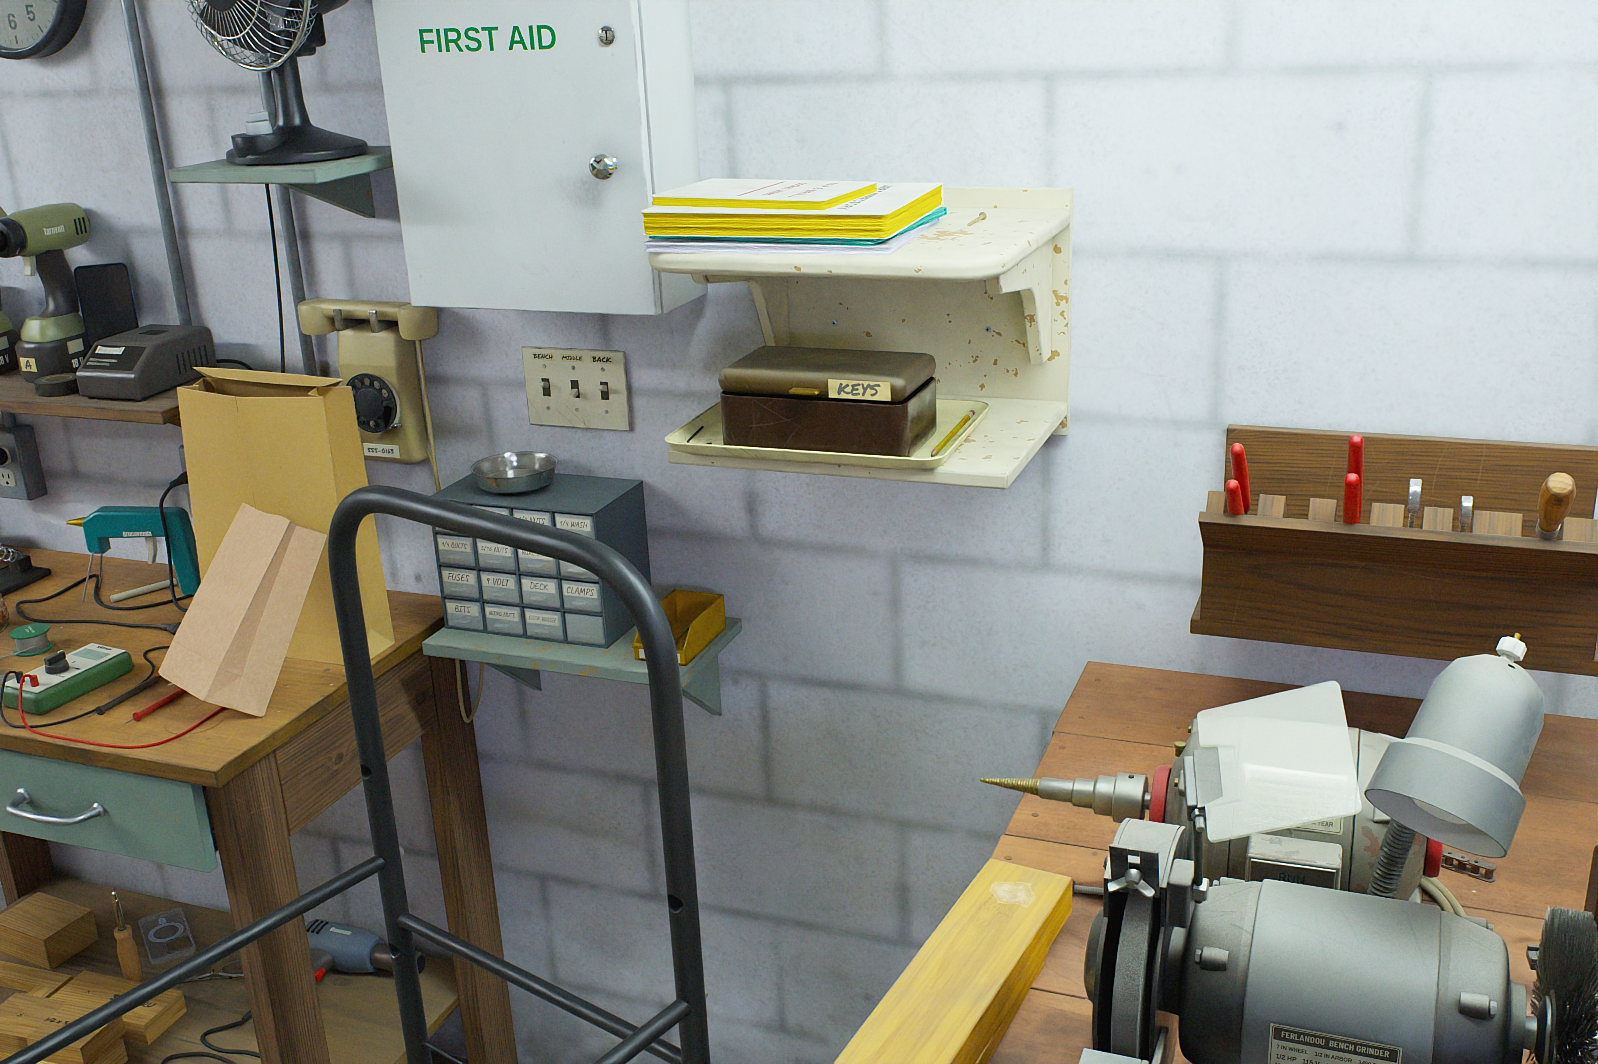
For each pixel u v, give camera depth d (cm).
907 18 183.4
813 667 218.5
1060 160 182.5
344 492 212.6
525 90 187.9
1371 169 170.6
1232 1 170.0
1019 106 182.1
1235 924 111.2
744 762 228.4
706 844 236.1
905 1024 125.7
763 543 214.7
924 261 155.9
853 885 228.8
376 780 179.5
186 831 194.8
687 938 152.4
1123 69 176.5
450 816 239.2
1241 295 180.2
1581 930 106.0
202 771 188.8
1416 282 172.9
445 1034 271.5
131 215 235.4
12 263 247.5
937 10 181.8
